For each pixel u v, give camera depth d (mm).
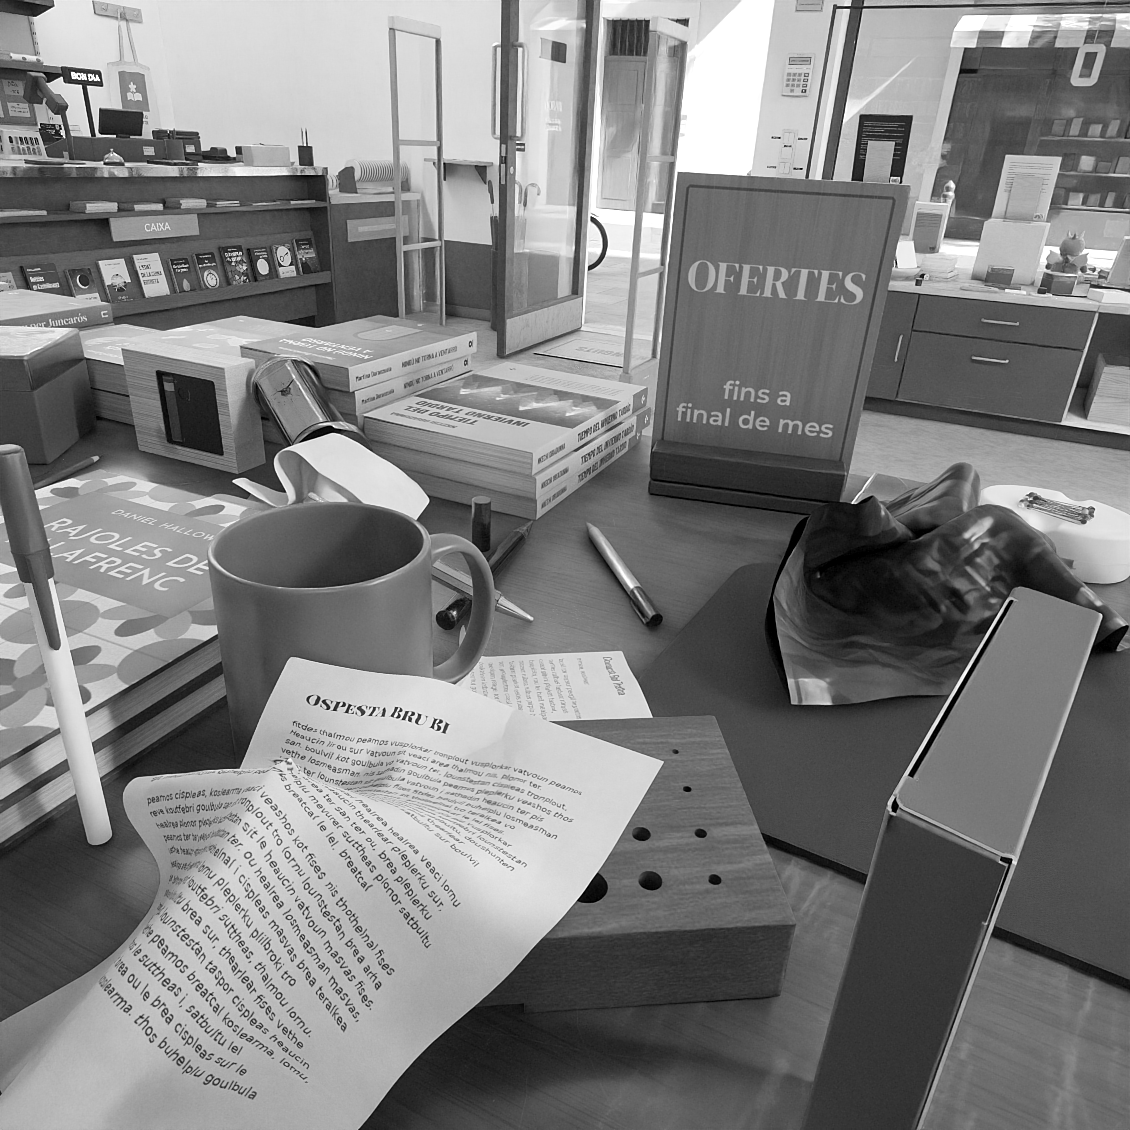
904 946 122
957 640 467
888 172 4171
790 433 642
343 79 5621
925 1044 125
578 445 643
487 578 386
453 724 334
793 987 278
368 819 257
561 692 416
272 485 637
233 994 221
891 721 403
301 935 235
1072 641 158
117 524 473
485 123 5327
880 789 360
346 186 5232
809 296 596
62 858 310
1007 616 165
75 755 297
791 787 358
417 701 331
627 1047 256
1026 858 329
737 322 615
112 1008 206
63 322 947
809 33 4433
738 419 646
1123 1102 251
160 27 6058
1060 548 551
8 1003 260
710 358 631
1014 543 463
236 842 230
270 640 303
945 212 4330
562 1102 241
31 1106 195
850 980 129
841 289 590
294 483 554
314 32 5585
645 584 525
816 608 472
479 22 5116
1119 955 291
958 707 136
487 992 244
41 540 265
